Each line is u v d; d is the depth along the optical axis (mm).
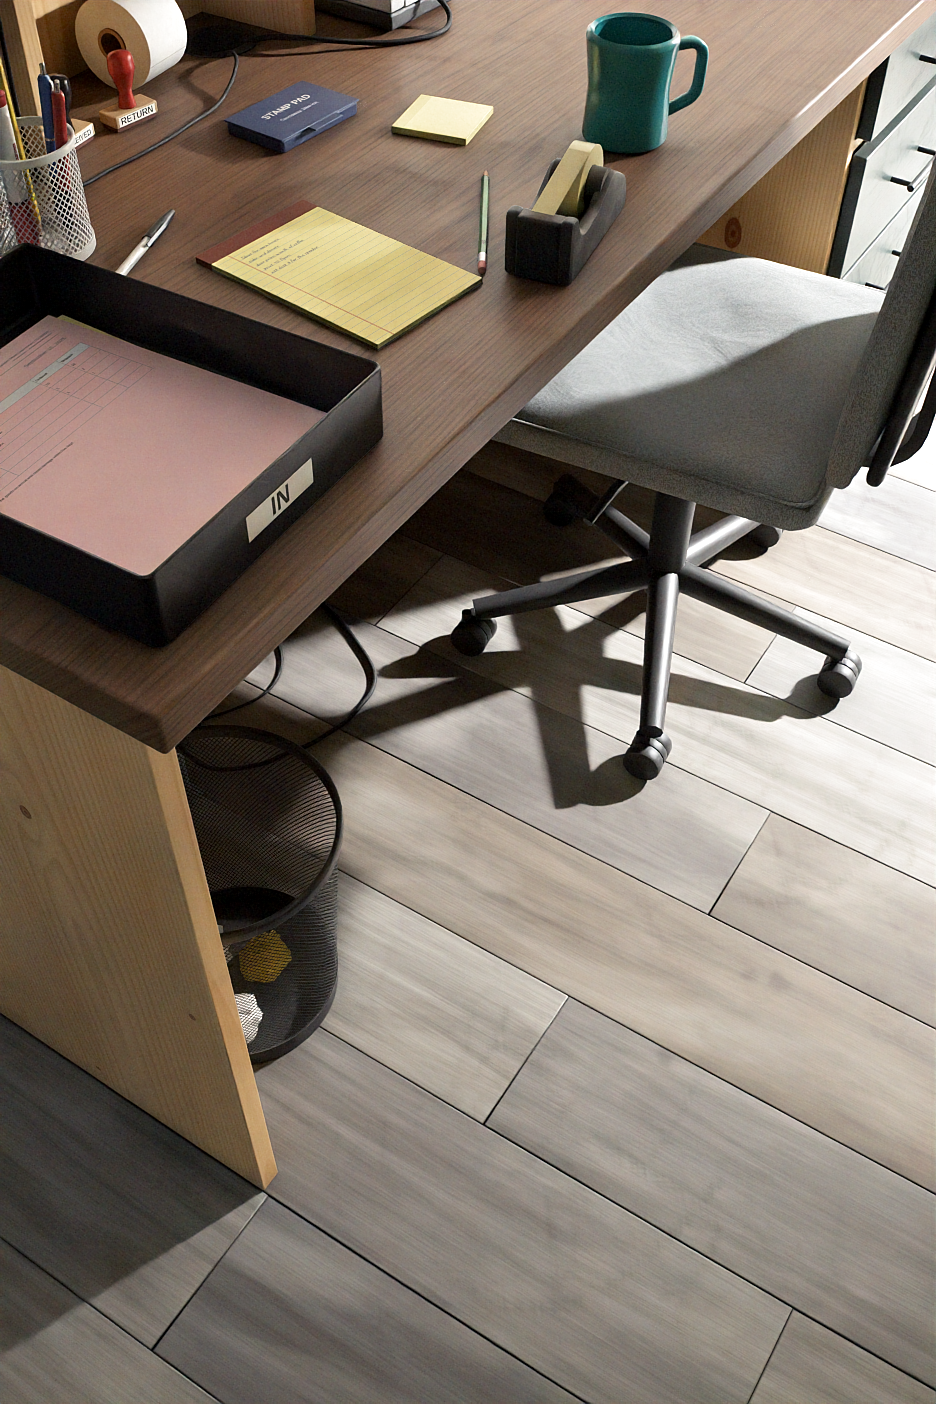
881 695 1808
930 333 1205
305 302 1059
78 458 919
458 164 1229
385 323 1039
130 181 1204
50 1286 1280
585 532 2024
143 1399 1213
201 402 963
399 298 1064
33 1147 1374
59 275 1018
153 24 1286
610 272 1104
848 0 1517
